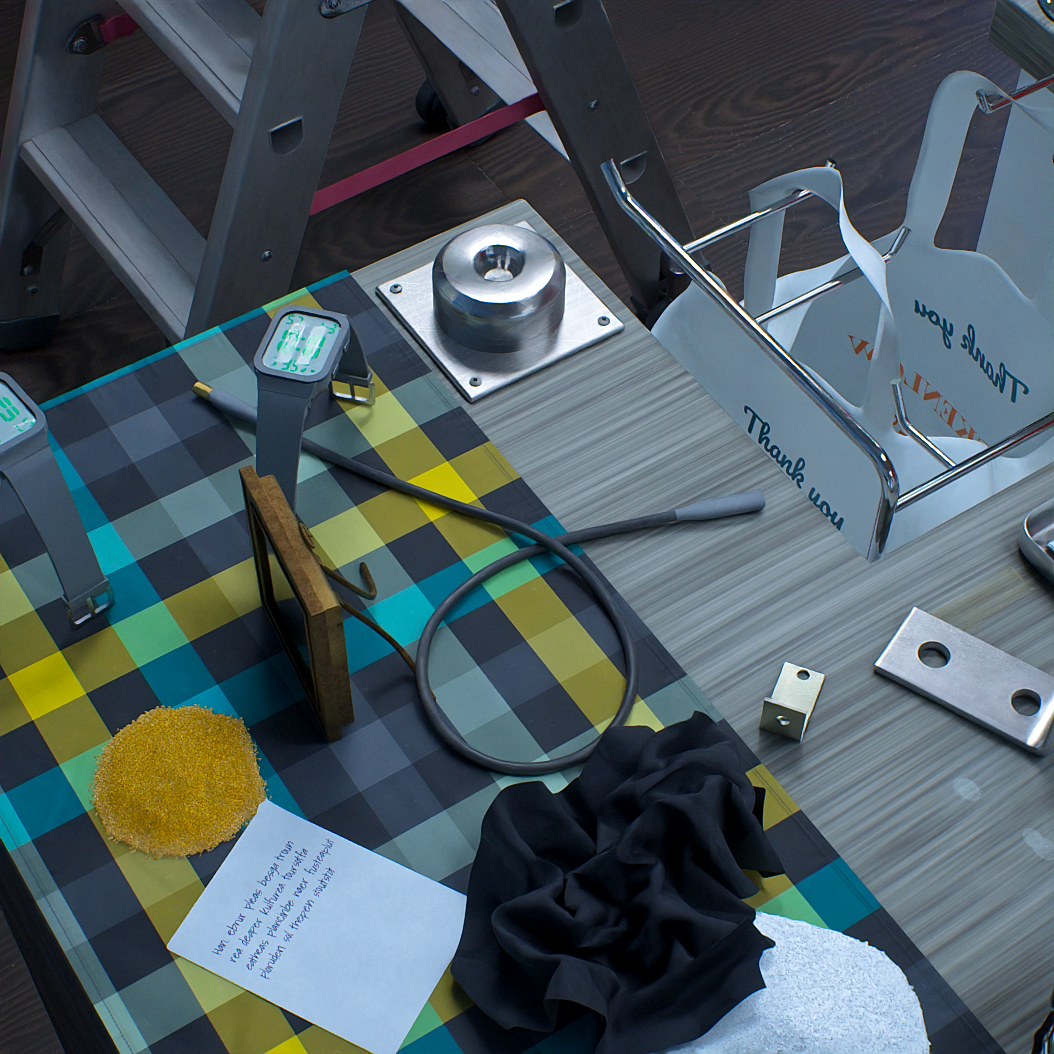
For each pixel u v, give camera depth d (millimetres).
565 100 1976
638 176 2130
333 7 1701
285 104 1755
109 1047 890
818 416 1182
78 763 904
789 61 2657
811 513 998
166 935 851
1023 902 864
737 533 990
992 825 888
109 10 2066
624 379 1054
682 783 862
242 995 834
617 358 1063
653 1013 812
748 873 871
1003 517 997
